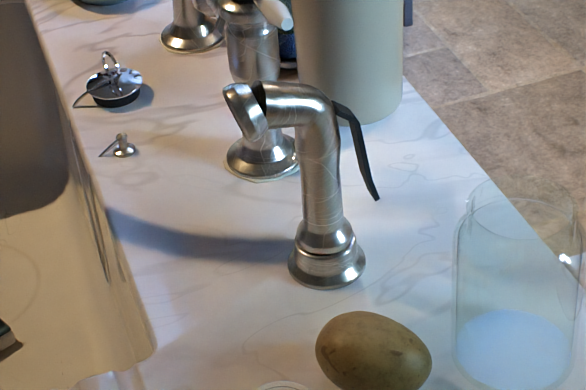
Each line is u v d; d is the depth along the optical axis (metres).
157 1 1.083
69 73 0.993
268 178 0.852
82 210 1.192
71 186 1.236
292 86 0.681
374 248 0.784
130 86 0.943
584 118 2.457
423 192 0.828
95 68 0.996
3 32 1.197
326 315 0.736
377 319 0.666
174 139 0.903
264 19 0.782
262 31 0.791
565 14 2.802
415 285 0.752
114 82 0.947
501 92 2.558
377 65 0.865
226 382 0.697
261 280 0.767
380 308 0.738
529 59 2.656
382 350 0.650
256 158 0.854
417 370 0.652
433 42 2.747
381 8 0.837
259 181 0.851
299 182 0.848
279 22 0.710
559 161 2.346
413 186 0.834
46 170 1.278
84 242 1.172
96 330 1.087
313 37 0.855
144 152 0.892
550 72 2.607
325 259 0.746
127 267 0.788
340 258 0.748
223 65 0.985
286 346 0.717
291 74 0.966
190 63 0.991
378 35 0.849
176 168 0.873
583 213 2.214
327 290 0.754
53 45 1.033
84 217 1.183
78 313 1.111
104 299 1.101
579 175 2.306
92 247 1.151
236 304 0.750
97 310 1.103
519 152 2.380
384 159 0.862
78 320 1.104
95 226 1.095
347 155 0.870
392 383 0.650
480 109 2.513
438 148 0.868
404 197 0.825
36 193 1.267
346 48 0.850
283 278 0.767
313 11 0.839
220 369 0.706
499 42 2.724
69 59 1.011
